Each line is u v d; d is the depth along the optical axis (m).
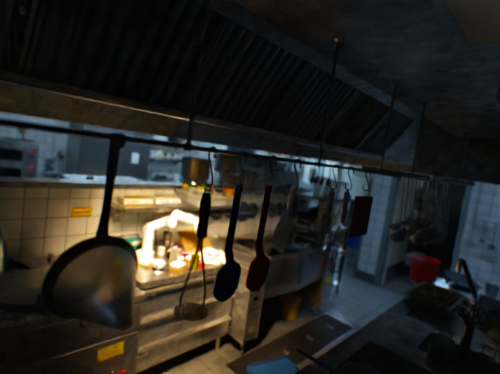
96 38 0.897
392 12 0.940
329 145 2.041
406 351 1.841
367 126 2.157
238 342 3.289
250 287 1.052
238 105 1.384
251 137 3.968
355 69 1.540
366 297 4.909
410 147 2.883
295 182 5.110
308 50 1.340
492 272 4.400
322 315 4.144
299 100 1.542
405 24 1.003
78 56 0.916
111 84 1.015
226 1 1.002
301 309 4.211
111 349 2.048
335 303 4.540
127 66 1.034
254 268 1.042
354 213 1.529
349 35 1.150
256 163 4.746
